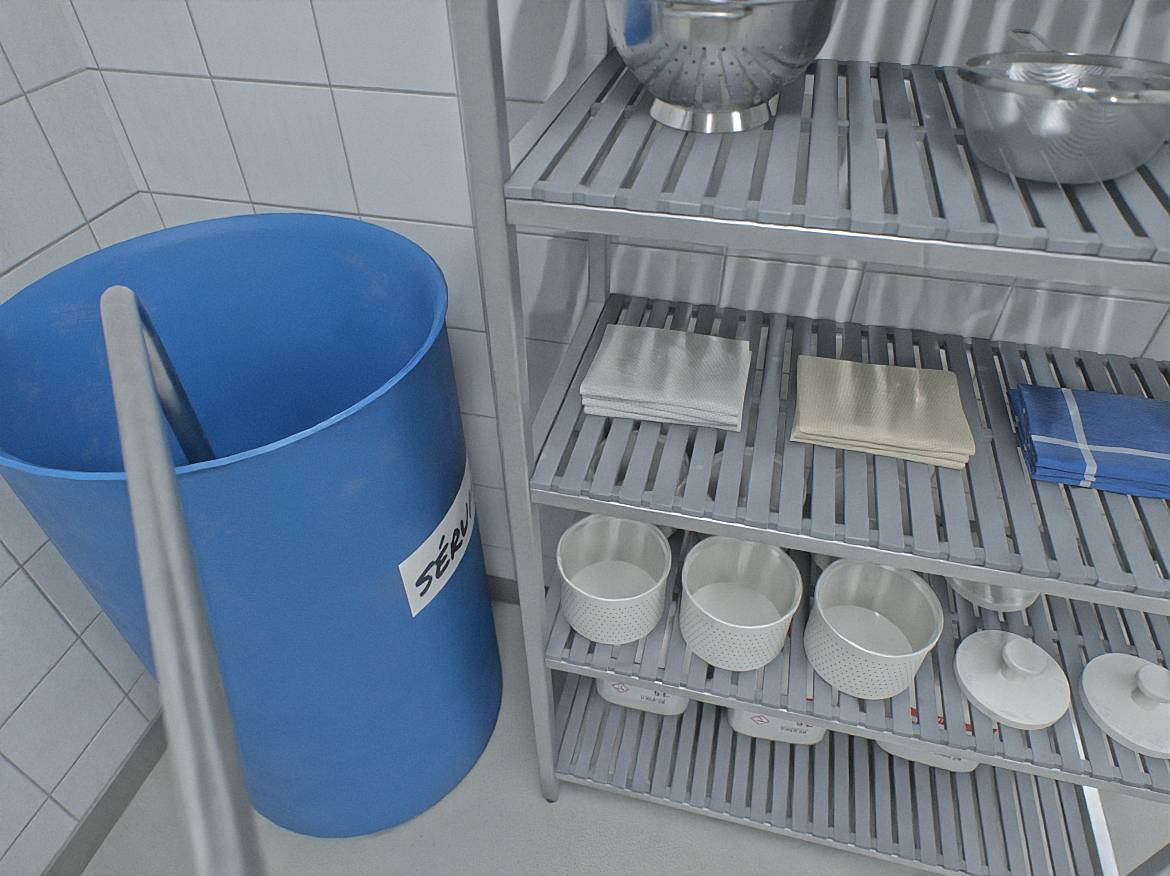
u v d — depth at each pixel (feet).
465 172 3.721
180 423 2.586
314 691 3.505
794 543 2.756
